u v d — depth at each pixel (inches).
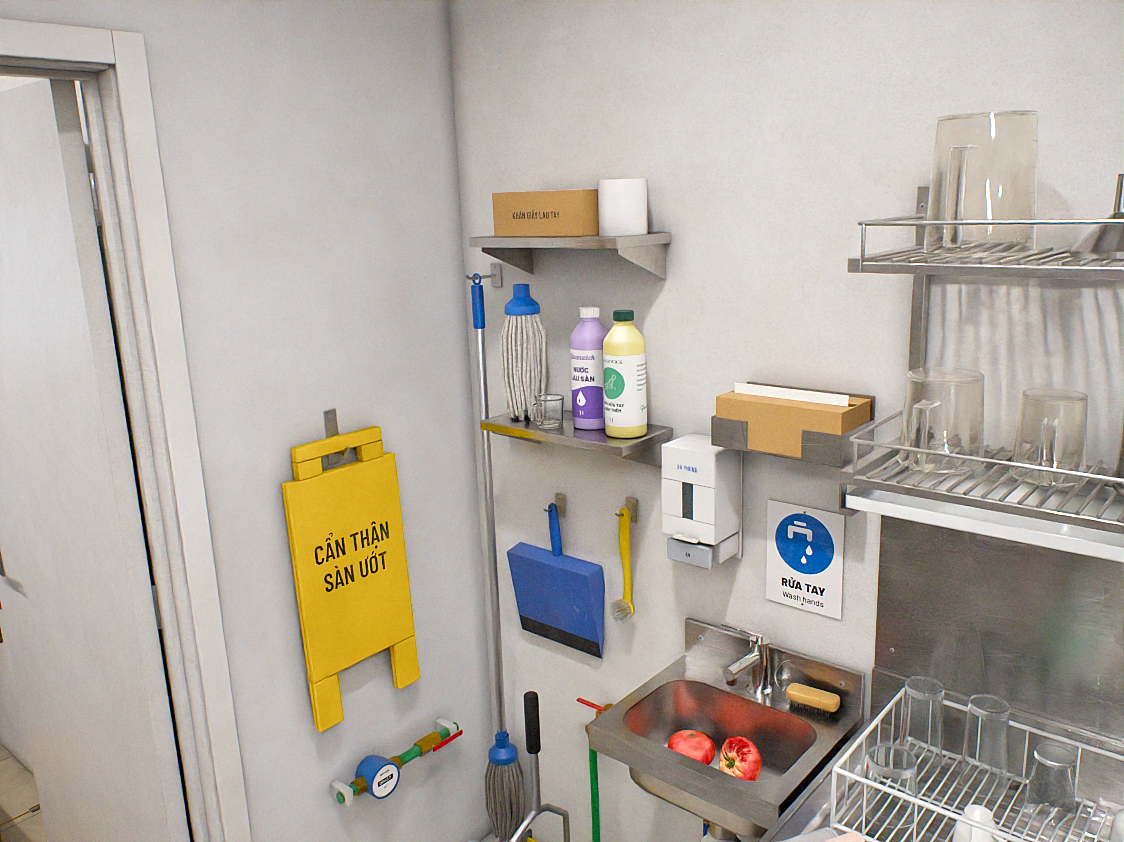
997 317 54.49
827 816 55.32
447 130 79.60
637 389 67.86
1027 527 47.68
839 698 65.15
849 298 60.18
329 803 78.73
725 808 58.72
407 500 81.30
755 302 64.70
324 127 70.22
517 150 76.19
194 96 62.21
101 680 76.25
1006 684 58.40
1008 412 55.16
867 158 57.59
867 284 59.21
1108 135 49.04
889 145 56.55
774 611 68.86
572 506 80.29
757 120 61.86
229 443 67.37
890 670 63.63
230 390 66.91
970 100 53.08
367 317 75.52
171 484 64.34
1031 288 52.98
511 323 73.69
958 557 58.76
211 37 62.61
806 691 66.04
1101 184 49.70
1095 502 50.94
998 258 46.21
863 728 63.34
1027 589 56.37
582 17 69.35
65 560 76.26
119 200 60.57
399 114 75.48
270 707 72.93
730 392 63.78
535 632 85.30
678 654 75.81
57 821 93.74
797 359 63.48
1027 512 45.32
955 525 47.94
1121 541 45.42
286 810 75.36
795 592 67.13
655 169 67.85
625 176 69.71
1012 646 57.67
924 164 55.44
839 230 59.69
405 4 74.59
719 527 66.32
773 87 60.66
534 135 74.68
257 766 72.67
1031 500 51.63
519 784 88.90
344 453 73.30
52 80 59.87
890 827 54.22
